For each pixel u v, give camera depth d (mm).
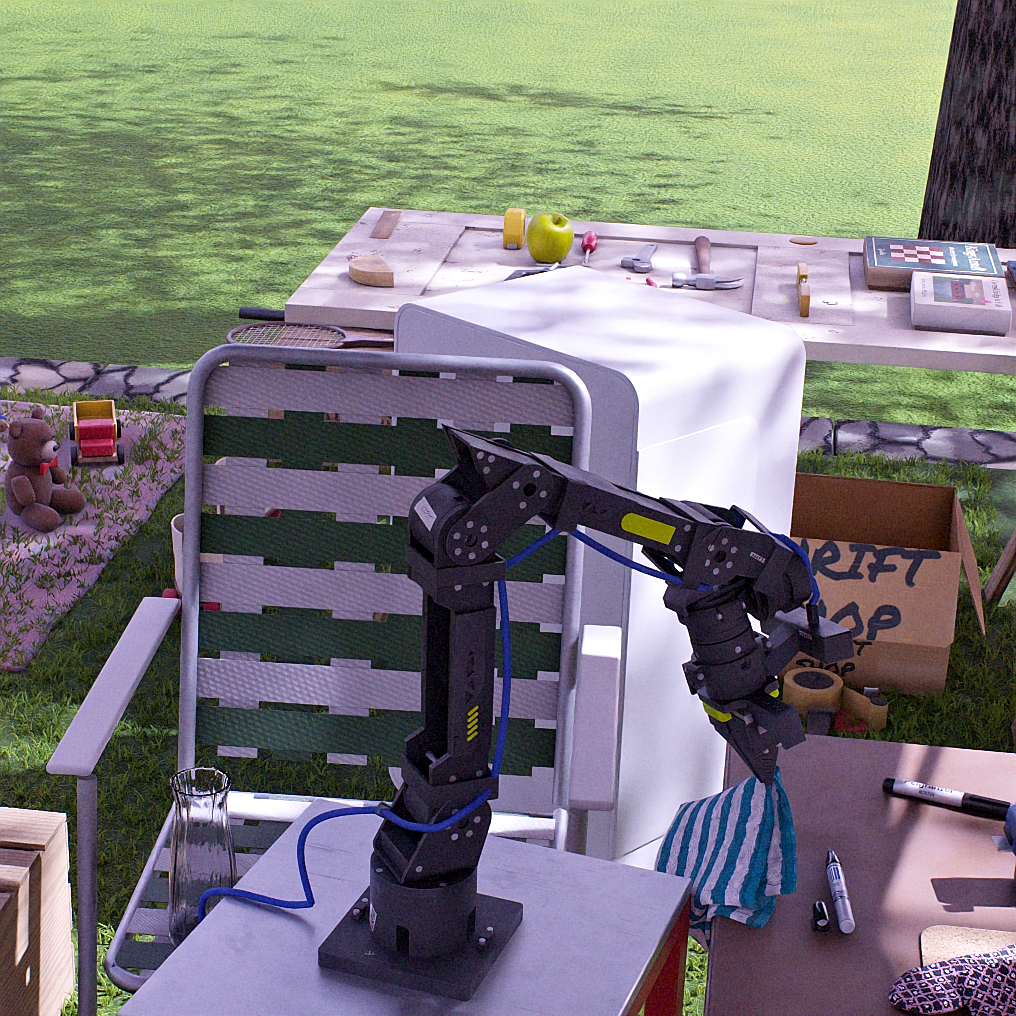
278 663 2662
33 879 2742
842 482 4188
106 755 3608
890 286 3858
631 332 3062
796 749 2208
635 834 3155
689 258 4045
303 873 1849
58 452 5016
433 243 4055
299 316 3629
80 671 3915
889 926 1892
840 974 1818
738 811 1934
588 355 2947
